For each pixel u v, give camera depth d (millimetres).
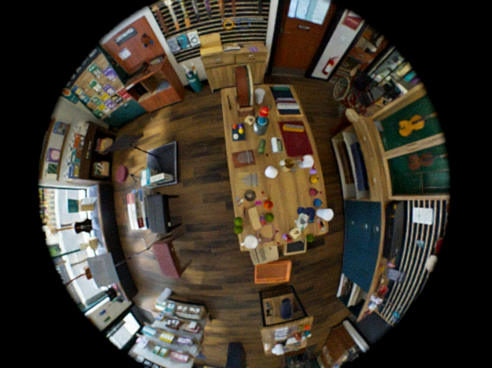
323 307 1518
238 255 1674
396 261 692
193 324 1081
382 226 833
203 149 1805
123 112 1520
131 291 1395
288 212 888
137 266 1662
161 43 782
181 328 1056
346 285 1355
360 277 1027
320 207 885
